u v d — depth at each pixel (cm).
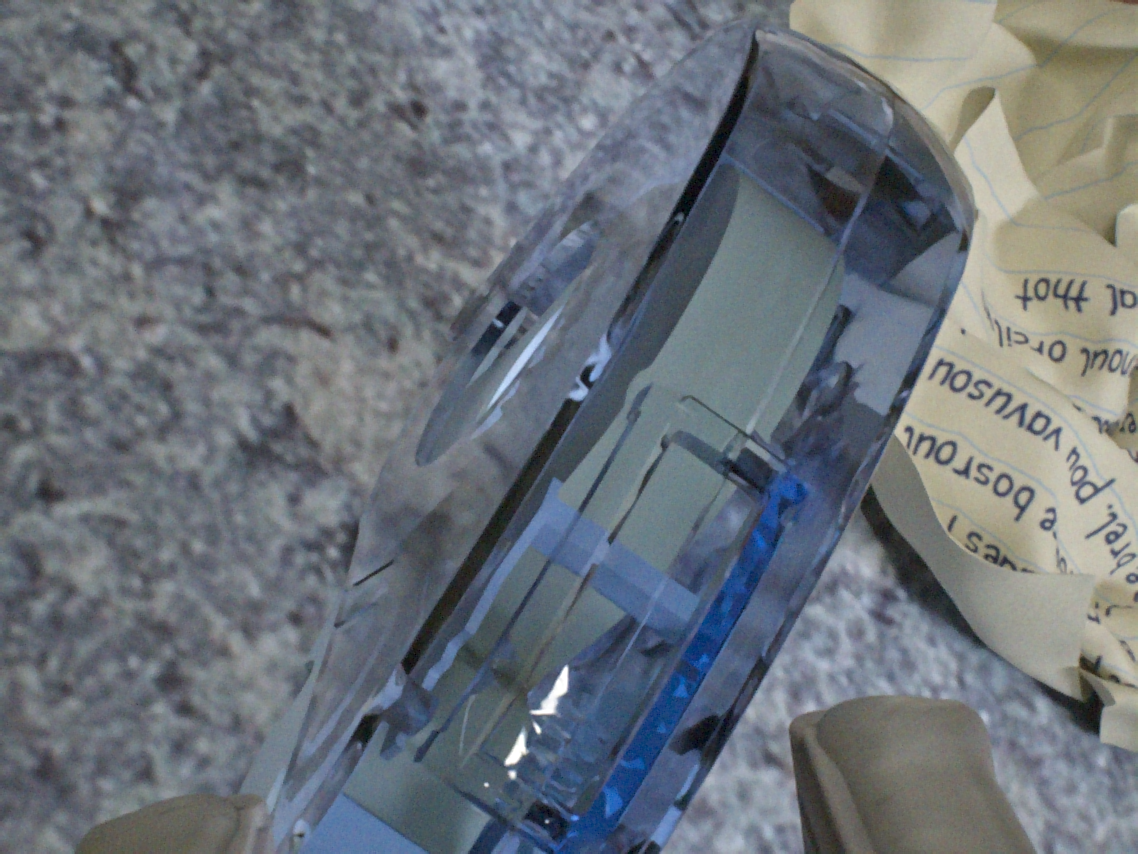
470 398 29.3
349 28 32.9
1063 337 34.8
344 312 30.7
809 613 32.1
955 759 20.0
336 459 29.6
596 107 34.5
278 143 31.4
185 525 28.2
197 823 20.4
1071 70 38.4
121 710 26.7
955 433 33.0
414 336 31.1
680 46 35.9
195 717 27.1
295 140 31.6
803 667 31.7
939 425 33.1
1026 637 32.1
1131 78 38.0
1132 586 34.4
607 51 35.1
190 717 27.1
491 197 32.8
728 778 30.3
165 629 27.4
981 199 35.3
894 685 32.3
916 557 33.5
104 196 29.7
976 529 33.1
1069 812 32.7
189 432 28.8
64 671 26.6
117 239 29.5
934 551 31.9
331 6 33.0
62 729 26.3
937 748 20.1
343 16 33.0
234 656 27.7
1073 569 33.7
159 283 29.5
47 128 29.8
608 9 35.6
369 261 31.3
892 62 36.8
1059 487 32.9
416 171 32.3
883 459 32.4
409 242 31.7
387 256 31.4
